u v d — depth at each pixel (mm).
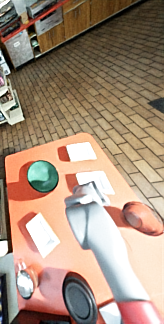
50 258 510
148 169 1109
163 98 1383
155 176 1064
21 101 2596
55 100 2150
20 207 675
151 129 1270
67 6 2545
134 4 2646
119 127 1422
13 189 752
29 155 837
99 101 1738
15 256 566
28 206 660
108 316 374
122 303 145
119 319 364
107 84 1841
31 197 679
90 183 402
